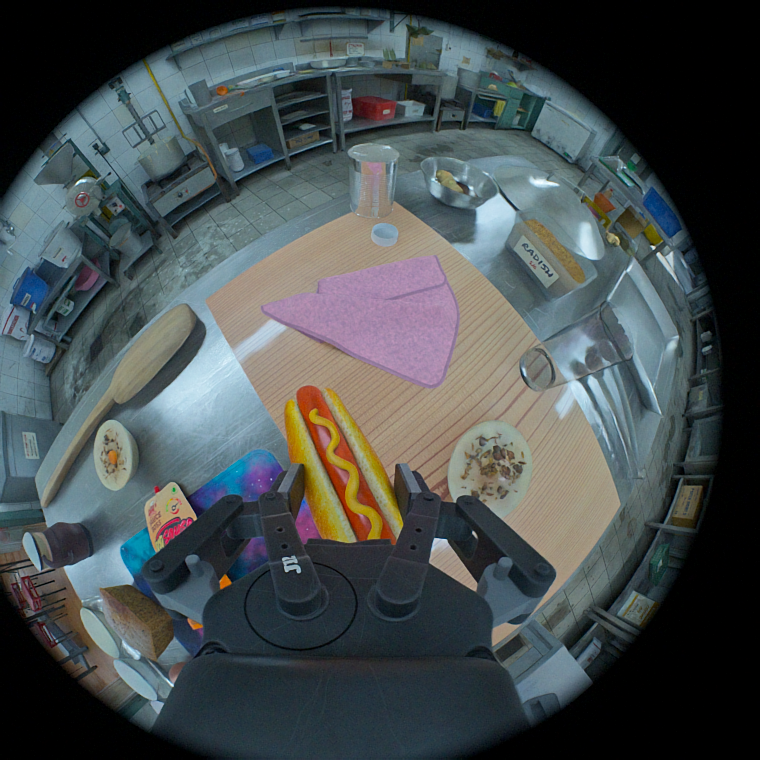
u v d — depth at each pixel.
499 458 0.226
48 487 0.264
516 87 0.972
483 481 0.224
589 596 0.713
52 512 0.283
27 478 0.629
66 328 1.267
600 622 0.493
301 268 0.327
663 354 0.246
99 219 1.137
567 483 0.237
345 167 1.503
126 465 0.255
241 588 0.054
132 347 0.310
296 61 0.783
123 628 0.166
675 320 0.999
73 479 0.294
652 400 0.210
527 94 1.095
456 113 1.410
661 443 0.837
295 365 0.297
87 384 1.285
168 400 0.306
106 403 0.290
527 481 0.217
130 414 0.307
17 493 0.582
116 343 1.320
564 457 0.245
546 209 0.301
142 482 0.284
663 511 0.697
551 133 1.413
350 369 0.291
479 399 0.273
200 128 1.061
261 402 0.294
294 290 0.320
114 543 0.266
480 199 0.286
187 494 0.277
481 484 0.223
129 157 0.892
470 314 0.295
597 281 0.297
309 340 0.303
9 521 0.477
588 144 1.103
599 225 0.333
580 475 0.236
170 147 0.875
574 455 0.244
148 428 0.300
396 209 0.343
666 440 0.828
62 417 1.261
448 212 0.341
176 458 0.288
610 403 0.236
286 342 0.305
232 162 1.275
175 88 0.593
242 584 0.055
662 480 0.768
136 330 1.318
